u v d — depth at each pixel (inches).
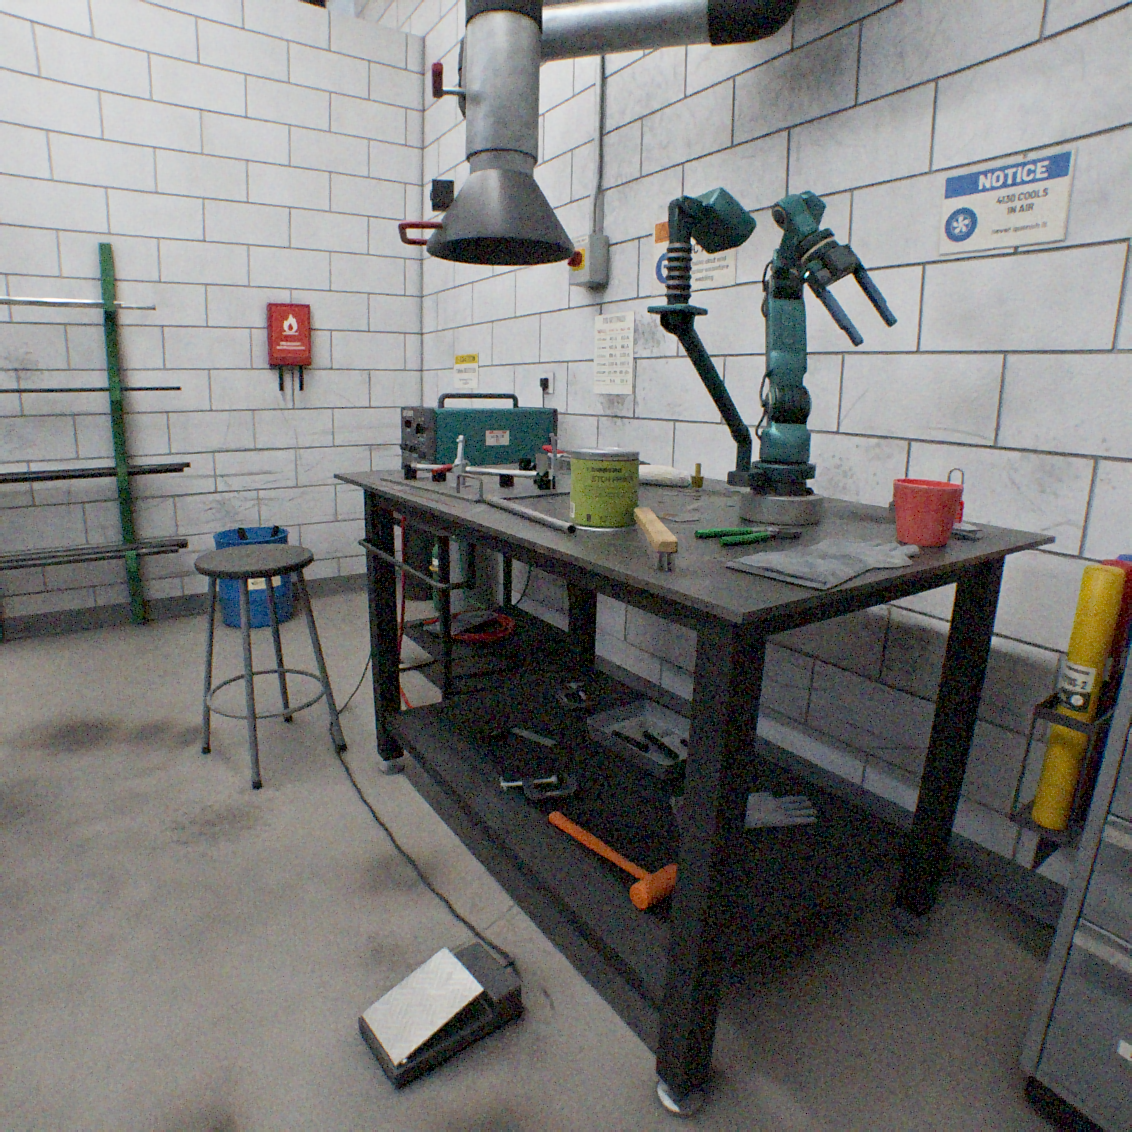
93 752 77.51
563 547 38.12
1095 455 47.75
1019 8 47.67
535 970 49.58
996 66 49.41
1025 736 54.13
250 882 57.64
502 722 74.02
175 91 110.35
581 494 42.47
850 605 36.37
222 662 107.12
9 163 100.26
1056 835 43.01
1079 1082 34.83
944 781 49.42
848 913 55.34
